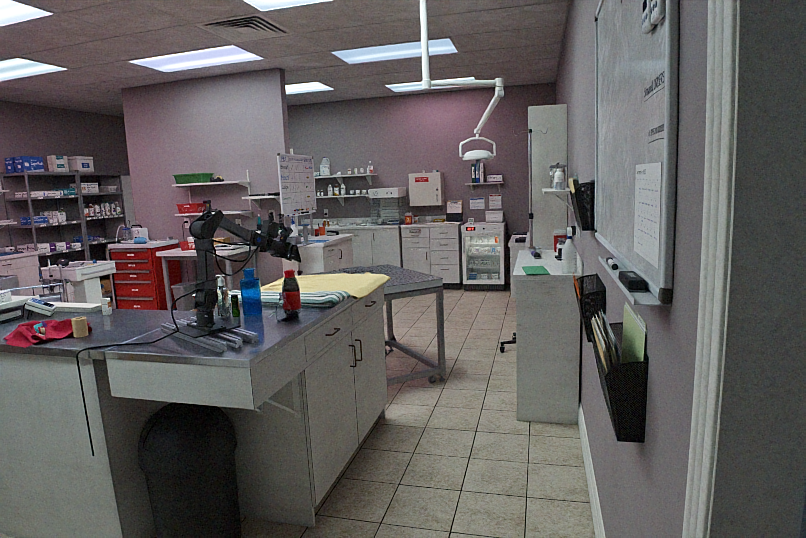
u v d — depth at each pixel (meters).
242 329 1.948
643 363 1.186
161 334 2.035
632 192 1.322
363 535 2.159
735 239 0.666
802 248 0.647
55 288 6.435
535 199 4.511
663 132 0.984
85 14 3.459
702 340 0.746
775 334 0.672
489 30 4.393
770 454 0.697
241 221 5.800
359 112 7.597
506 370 4.016
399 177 7.607
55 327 2.071
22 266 5.814
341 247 5.802
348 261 6.015
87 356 1.864
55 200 6.814
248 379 1.700
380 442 2.965
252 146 5.617
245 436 2.232
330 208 7.959
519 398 3.131
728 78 0.645
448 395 3.591
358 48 4.781
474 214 7.420
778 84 0.624
